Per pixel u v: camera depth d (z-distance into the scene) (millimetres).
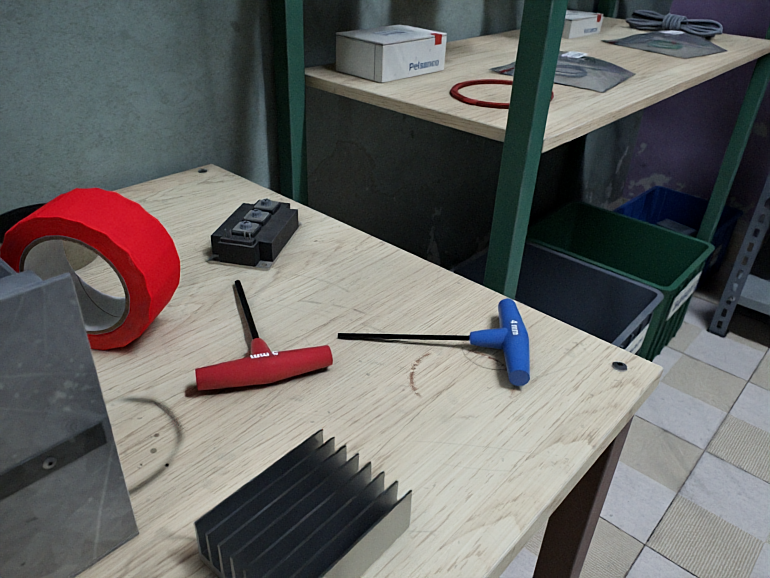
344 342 495
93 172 721
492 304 551
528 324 527
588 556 1044
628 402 447
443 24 1086
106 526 318
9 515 273
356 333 496
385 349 489
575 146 1620
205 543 322
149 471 376
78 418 280
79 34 653
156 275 445
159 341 486
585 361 486
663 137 1973
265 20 815
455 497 368
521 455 399
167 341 487
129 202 454
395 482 338
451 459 394
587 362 485
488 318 532
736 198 1894
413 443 404
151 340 487
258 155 892
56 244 478
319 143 972
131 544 333
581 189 1844
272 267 592
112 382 443
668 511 1130
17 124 642
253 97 847
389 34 841
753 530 1102
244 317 519
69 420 277
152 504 355
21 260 440
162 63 732
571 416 432
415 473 383
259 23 810
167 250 462
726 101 1816
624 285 1309
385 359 478
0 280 245
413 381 457
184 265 588
